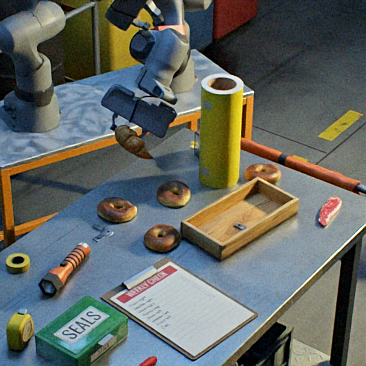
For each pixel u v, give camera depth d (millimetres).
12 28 3198
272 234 2853
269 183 2964
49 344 2406
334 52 5541
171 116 2969
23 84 3349
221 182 3023
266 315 2577
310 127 4902
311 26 5798
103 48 4867
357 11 5964
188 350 2462
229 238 2748
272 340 3222
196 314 2567
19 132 3422
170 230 2815
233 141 2962
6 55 4486
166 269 2710
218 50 5545
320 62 5446
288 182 3064
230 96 2874
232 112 2906
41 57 3333
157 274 2693
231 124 2926
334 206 2950
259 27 5781
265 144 4772
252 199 2971
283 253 2784
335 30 5760
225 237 2820
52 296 2622
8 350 2464
